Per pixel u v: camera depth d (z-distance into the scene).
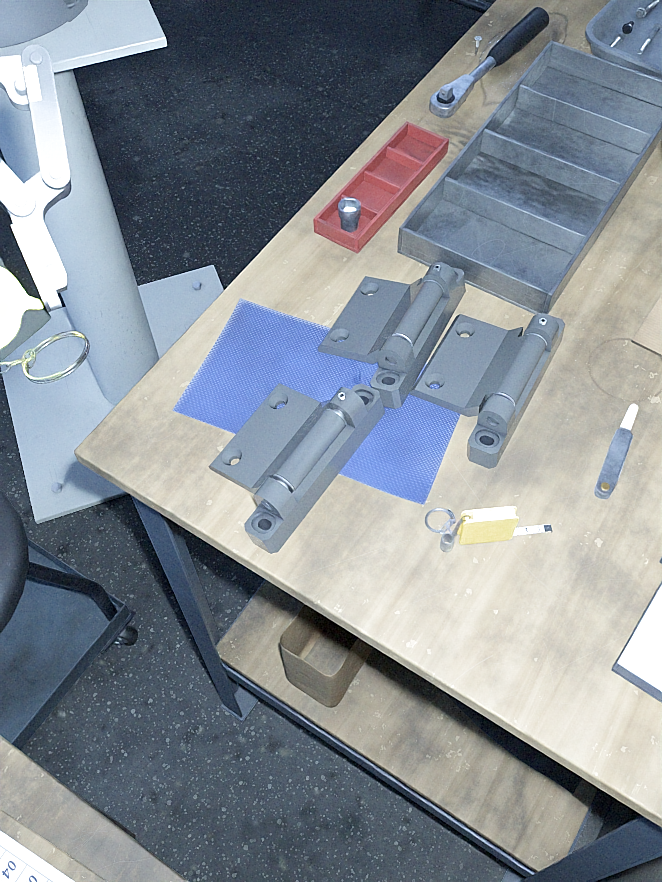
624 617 0.626
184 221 1.944
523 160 0.855
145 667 1.421
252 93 2.172
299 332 0.761
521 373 0.686
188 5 2.367
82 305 1.420
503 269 0.795
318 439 0.647
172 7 2.363
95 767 1.341
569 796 1.068
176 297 1.814
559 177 0.847
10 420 1.673
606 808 1.304
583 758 0.576
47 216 1.254
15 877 0.678
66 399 1.683
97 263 1.348
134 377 1.600
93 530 1.550
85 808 0.708
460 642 0.618
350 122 2.112
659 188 0.853
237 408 0.720
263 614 1.193
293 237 0.823
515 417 0.688
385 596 0.636
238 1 2.374
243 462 0.676
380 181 0.842
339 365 0.742
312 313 0.775
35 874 0.679
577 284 0.790
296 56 2.247
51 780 0.719
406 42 2.274
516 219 0.809
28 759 0.729
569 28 0.988
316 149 2.063
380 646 0.623
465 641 0.618
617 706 0.594
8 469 1.617
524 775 1.081
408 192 0.843
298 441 0.656
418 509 0.673
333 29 2.305
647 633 0.600
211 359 0.747
